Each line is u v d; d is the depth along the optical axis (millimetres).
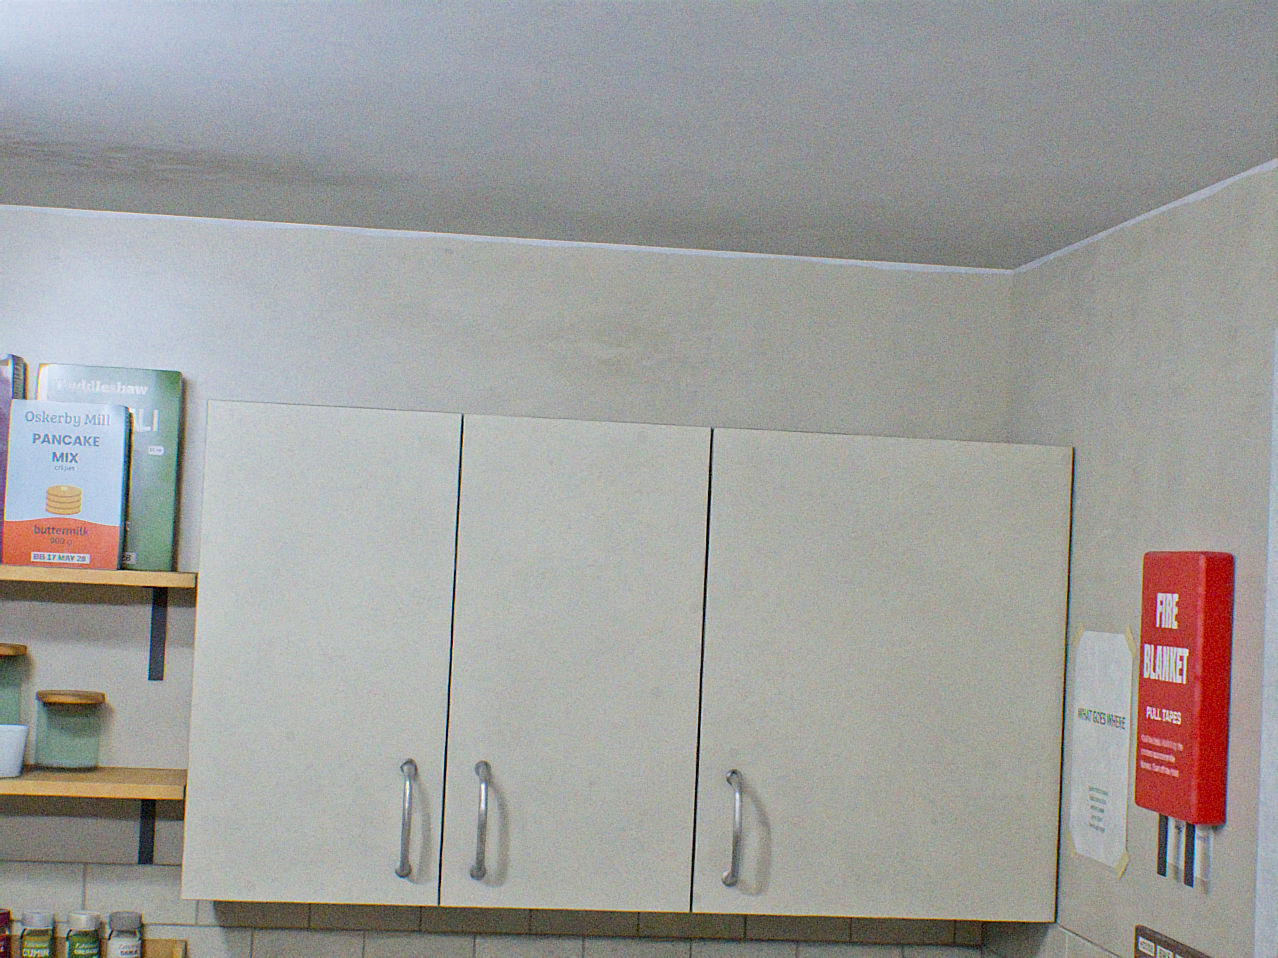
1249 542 2376
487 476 2854
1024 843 2929
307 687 2815
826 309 3249
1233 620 2407
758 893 2880
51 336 3105
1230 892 2378
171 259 3130
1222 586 2405
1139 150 2350
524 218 3010
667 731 2873
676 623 2879
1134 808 2674
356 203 2948
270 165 2687
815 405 3242
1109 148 2347
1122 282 2812
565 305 3200
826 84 2103
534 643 2854
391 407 3162
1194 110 2143
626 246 3215
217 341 3134
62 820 3083
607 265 3210
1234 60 1935
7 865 3064
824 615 2905
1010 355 3274
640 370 3211
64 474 2937
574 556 2865
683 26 1904
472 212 2979
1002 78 2045
